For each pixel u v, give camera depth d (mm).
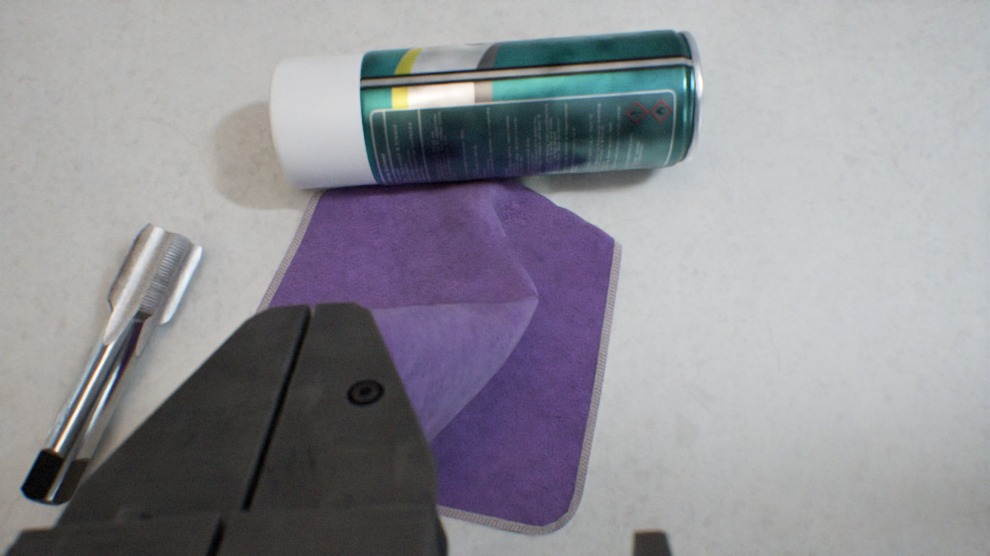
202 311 345
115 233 360
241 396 158
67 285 352
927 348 324
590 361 327
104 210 364
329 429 147
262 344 173
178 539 119
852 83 367
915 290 333
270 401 156
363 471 137
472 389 269
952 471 308
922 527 302
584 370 326
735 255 342
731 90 369
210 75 386
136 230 360
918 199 346
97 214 364
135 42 395
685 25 382
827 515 305
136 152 374
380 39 388
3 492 323
